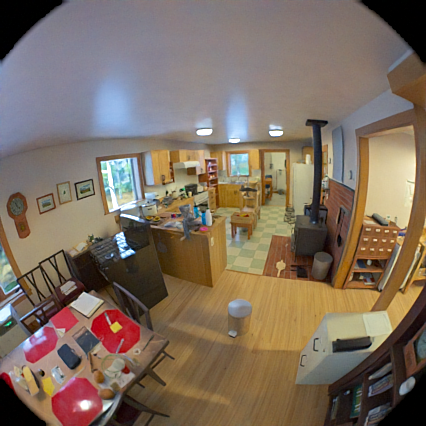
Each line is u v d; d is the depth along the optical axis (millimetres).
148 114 1653
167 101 1358
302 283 2179
